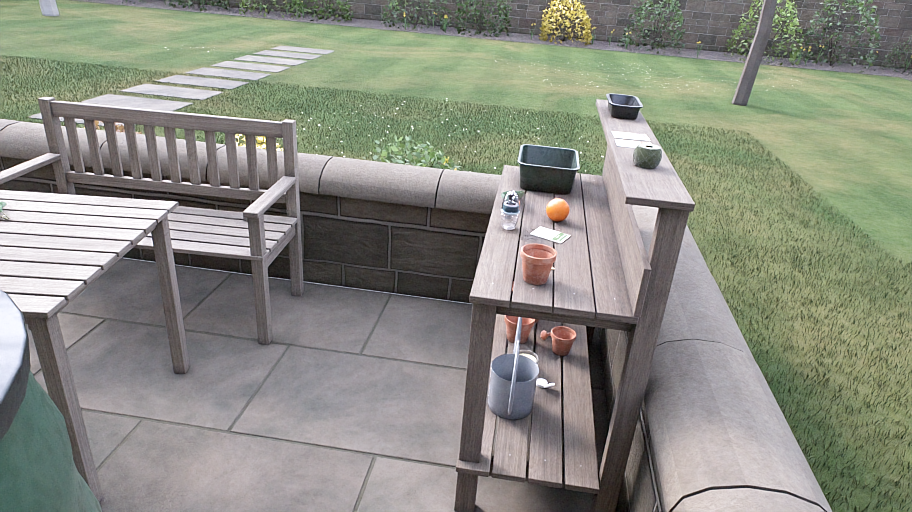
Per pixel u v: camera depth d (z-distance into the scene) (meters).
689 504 1.318
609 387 2.521
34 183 3.262
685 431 1.497
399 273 3.197
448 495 2.051
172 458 2.109
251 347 2.723
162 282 2.335
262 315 2.684
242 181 3.060
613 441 1.789
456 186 2.983
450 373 2.657
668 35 15.716
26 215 2.069
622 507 1.992
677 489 1.375
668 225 1.491
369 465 2.146
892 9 14.814
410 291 3.234
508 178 2.521
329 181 3.015
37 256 1.818
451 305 3.182
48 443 0.574
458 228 3.044
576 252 1.909
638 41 15.871
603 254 1.911
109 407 2.312
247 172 3.054
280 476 2.072
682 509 1.323
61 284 1.685
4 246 1.870
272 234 2.762
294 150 2.825
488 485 2.103
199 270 3.320
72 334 2.710
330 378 2.565
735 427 1.474
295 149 2.837
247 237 2.727
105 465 2.060
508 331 2.494
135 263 3.338
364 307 3.100
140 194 3.204
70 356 2.571
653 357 1.812
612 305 1.621
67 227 2.009
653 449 1.691
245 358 2.648
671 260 1.528
